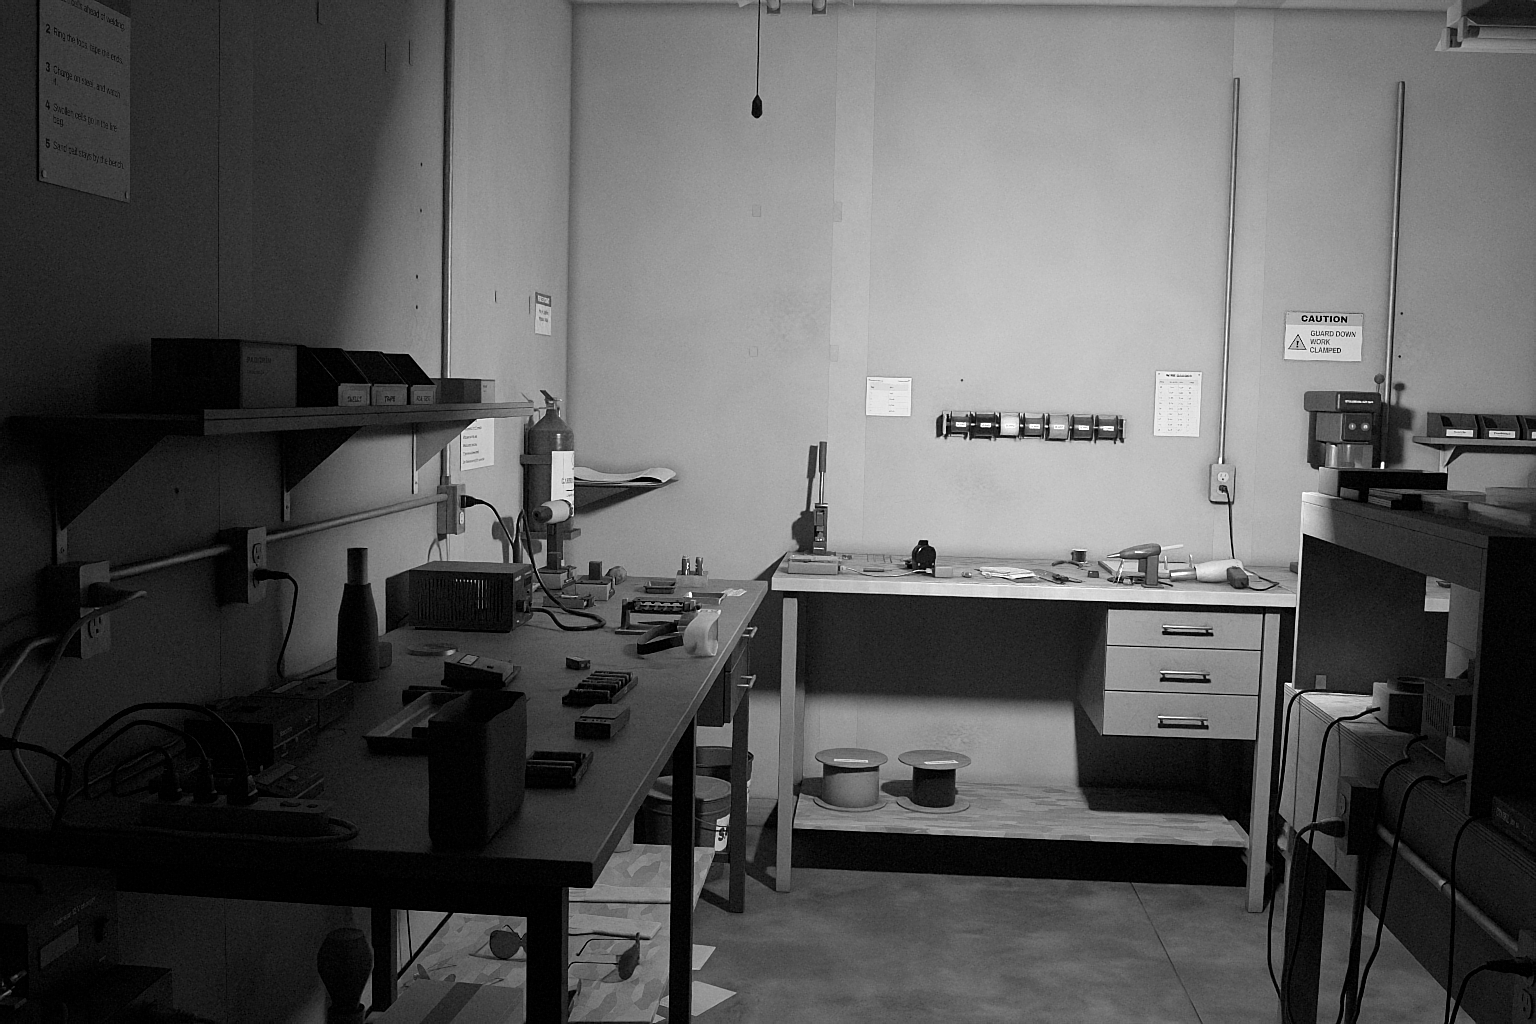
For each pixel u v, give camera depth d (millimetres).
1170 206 4507
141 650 2009
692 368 4669
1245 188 4483
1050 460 4599
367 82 2816
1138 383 4558
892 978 3526
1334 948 3760
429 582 3148
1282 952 2894
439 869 1578
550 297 4422
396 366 2619
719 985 3461
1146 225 4518
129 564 1933
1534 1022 1617
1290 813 2794
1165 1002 3407
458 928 3298
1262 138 4467
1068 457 4594
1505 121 4403
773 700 4733
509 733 1670
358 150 2782
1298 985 2870
